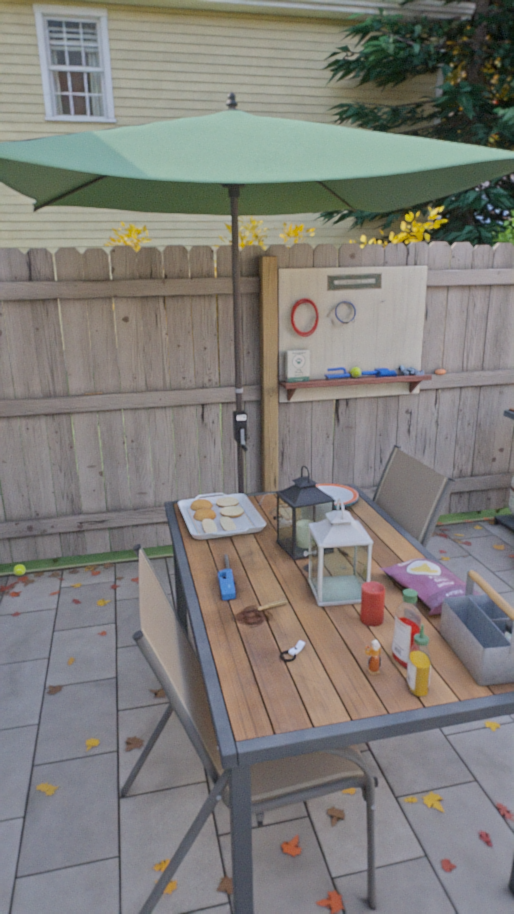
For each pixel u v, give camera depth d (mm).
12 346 3318
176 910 1729
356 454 3976
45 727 2422
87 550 3765
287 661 1620
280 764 1714
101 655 2861
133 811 2043
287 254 3495
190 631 3035
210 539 2348
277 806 1594
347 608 1868
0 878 1828
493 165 2417
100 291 3296
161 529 3833
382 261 3629
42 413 3421
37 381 3401
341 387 3752
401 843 1917
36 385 3406
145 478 3708
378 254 3611
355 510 2595
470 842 1915
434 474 2412
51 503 3627
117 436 3593
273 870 1838
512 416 3862
